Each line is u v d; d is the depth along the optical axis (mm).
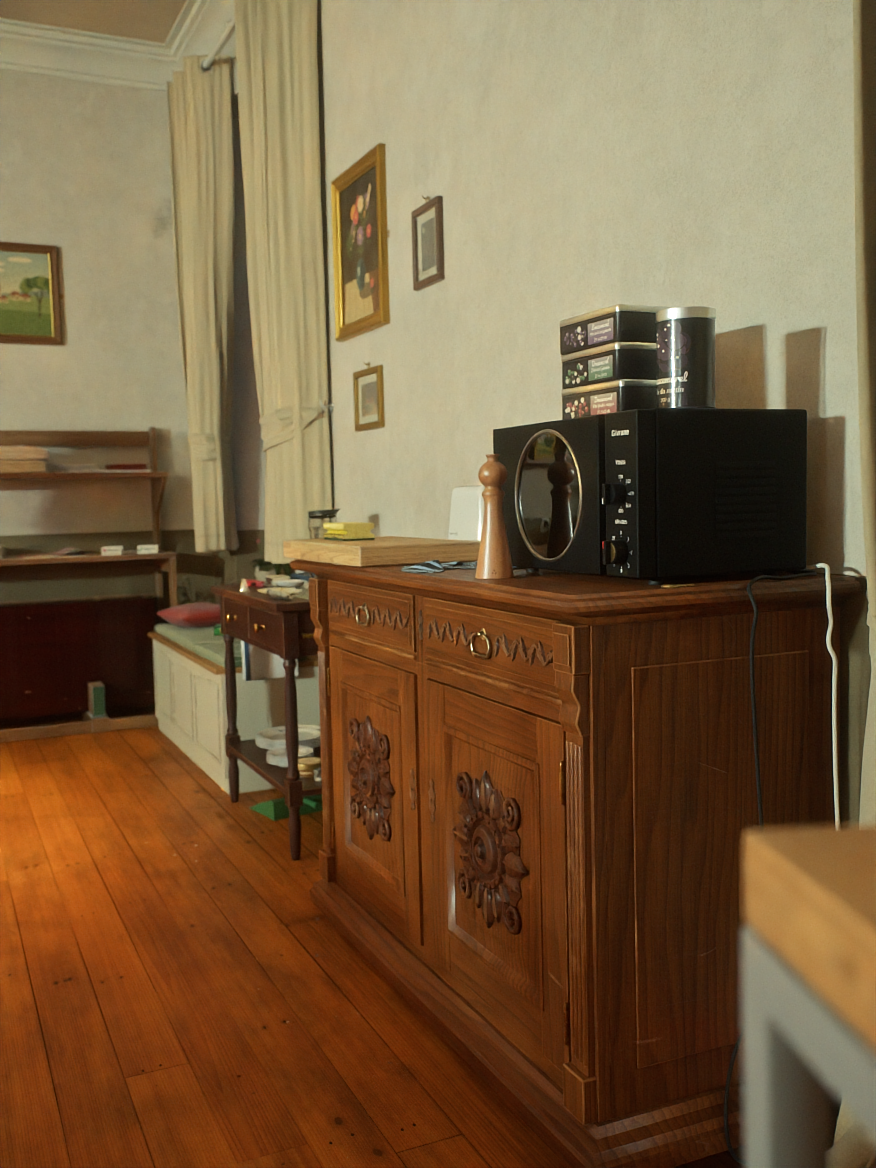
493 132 2947
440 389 3327
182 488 6005
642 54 2344
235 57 5140
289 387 4189
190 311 5397
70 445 5723
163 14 5342
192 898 3164
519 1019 1961
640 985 1760
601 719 1707
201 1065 2236
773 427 1816
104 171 5752
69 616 5568
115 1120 2051
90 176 5726
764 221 2036
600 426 1815
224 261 5286
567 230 2641
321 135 4153
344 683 2698
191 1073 2207
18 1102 2124
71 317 5727
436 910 2267
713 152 2154
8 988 2618
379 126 3646
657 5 2292
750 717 1818
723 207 2135
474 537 2638
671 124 2267
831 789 1903
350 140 3888
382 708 2505
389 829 2472
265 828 3813
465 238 3126
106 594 5877
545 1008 1872
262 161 4104
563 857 1790
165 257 5899
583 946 1732
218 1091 2138
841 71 1857
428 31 3274
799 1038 367
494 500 1994
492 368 3019
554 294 2709
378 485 3823
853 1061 329
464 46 3073
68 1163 1926
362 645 2595
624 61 2403
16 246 5587
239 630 3881
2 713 5470
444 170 3225
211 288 5270
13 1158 1947
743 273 2093
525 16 2769
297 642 3412
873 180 1575
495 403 3014
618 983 1749
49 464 5725
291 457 4225
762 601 1773
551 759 1808
